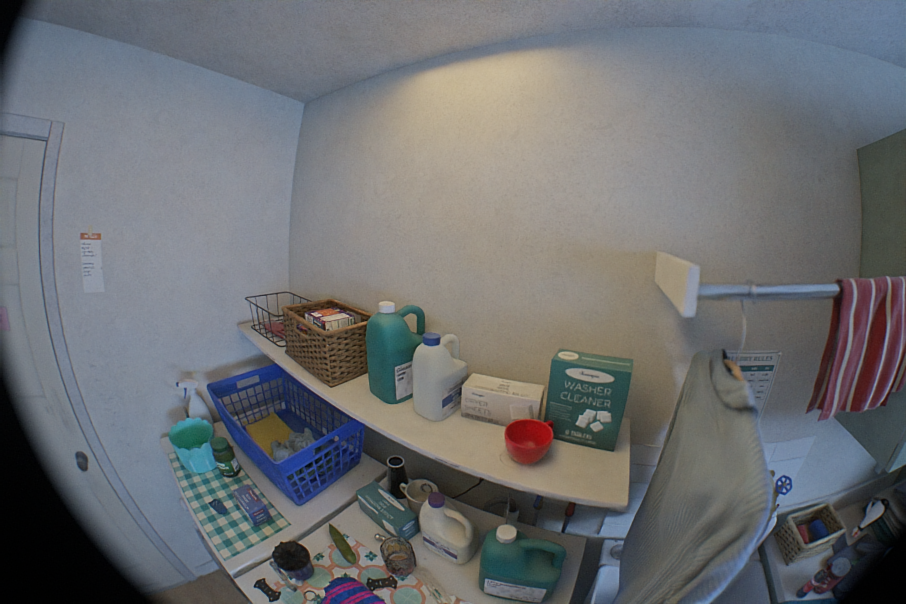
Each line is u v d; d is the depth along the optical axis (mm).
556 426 540
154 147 584
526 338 722
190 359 680
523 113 759
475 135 813
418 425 568
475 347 778
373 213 955
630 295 628
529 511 667
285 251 1172
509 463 461
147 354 510
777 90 484
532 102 751
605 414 494
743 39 517
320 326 766
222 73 792
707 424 343
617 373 495
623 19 621
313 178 1123
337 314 861
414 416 603
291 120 1160
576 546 466
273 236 1113
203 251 798
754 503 125
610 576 409
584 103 695
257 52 722
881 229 290
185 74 646
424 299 853
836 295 239
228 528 279
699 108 577
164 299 622
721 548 121
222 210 879
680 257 587
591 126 686
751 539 98
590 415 509
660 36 614
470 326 787
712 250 557
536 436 520
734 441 224
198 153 761
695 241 575
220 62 715
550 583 292
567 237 698
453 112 848
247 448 557
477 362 773
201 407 597
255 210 1025
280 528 374
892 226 252
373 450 938
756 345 486
